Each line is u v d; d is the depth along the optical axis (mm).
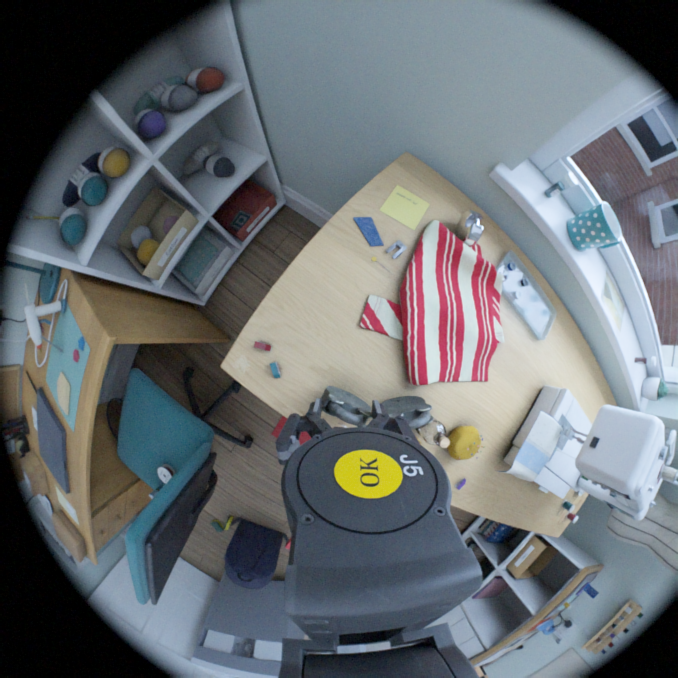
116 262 385
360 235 356
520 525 469
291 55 200
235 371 326
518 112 182
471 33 91
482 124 240
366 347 365
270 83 291
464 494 417
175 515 281
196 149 467
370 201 357
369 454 77
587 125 155
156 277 528
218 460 973
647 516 367
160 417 519
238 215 868
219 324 964
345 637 53
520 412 435
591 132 160
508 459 406
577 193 287
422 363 358
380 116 324
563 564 759
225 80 249
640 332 388
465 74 165
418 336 356
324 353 353
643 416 193
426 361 359
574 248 326
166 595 496
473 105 214
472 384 405
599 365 537
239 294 979
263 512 1026
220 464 975
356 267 357
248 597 773
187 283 814
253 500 1014
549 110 147
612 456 213
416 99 252
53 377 194
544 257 416
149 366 874
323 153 526
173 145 389
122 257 443
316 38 155
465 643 524
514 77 131
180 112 235
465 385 403
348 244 353
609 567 492
